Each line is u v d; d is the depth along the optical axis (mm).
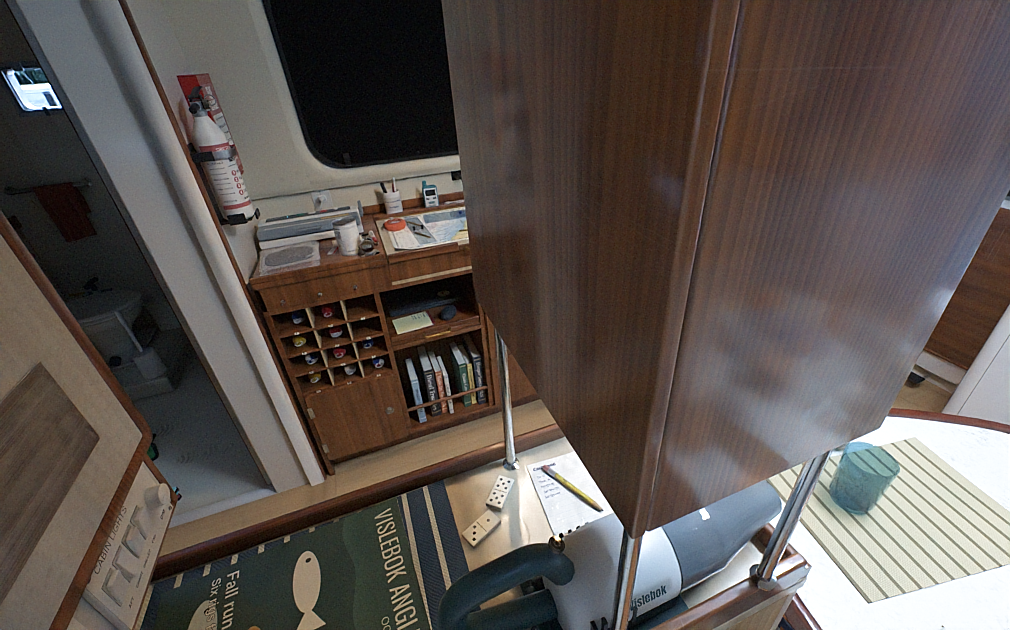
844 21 137
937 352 1929
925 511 762
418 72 1576
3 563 261
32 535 282
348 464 1800
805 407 252
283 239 1536
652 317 181
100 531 343
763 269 179
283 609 473
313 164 1637
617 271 198
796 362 225
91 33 937
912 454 864
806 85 143
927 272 231
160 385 2230
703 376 200
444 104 1689
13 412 293
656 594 416
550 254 267
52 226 2304
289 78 1443
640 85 155
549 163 239
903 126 170
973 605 637
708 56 126
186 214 1156
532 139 253
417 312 1748
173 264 1199
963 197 209
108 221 2382
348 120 1603
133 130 1037
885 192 185
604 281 212
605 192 192
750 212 161
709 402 212
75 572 313
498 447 645
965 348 1831
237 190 1193
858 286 212
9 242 325
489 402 1886
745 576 494
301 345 1492
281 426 1564
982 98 179
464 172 421
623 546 301
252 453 1626
